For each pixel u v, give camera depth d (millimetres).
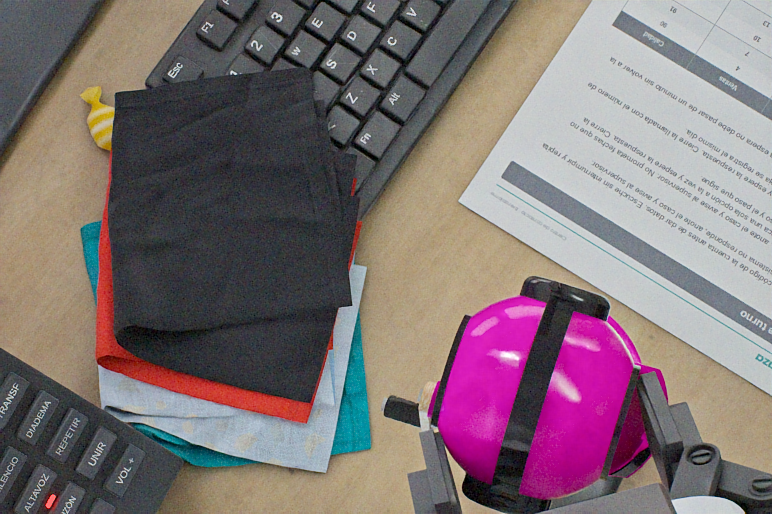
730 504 601
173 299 1031
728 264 1055
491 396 641
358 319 1048
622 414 648
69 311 1052
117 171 1043
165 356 1029
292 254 1042
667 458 639
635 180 1066
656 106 1077
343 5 1071
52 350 1047
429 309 1051
